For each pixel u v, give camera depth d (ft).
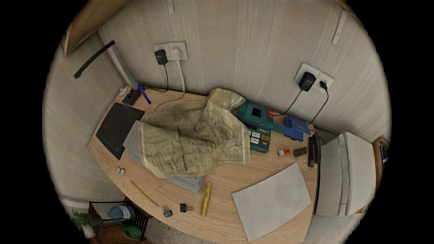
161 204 0.960
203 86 1.705
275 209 0.879
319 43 0.573
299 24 0.543
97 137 1.406
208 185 1.066
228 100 1.121
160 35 1.040
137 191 1.010
